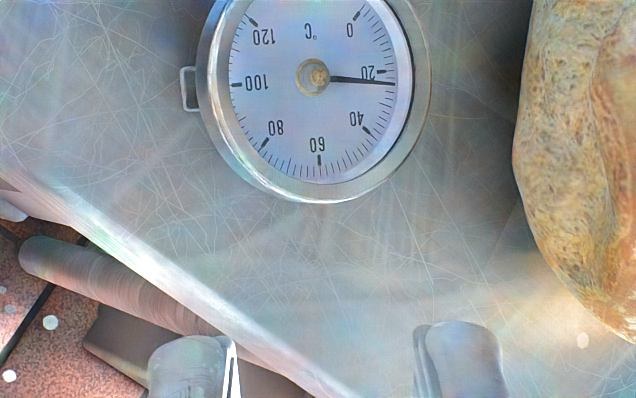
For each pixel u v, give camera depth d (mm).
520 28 335
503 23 332
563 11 306
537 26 321
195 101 285
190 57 284
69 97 269
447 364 167
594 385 355
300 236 302
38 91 266
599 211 304
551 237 320
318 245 304
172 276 287
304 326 303
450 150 324
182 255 285
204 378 167
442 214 324
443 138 323
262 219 296
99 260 933
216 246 290
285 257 300
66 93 269
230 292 292
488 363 168
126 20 275
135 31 277
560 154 312
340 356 309
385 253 315
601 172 303
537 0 323
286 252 300
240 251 293
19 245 1149
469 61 326
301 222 302
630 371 363
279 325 300
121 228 277
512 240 337
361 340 312
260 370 802
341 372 310
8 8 261
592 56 300
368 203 312
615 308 312
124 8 275
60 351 1191
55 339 1188
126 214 277
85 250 989
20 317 1169
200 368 169
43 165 267
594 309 327
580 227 312
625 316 312
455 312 328
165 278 293
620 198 284
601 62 284
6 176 289
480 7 328
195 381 166
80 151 271
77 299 1198
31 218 1170
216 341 176
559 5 308
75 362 1200
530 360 342
